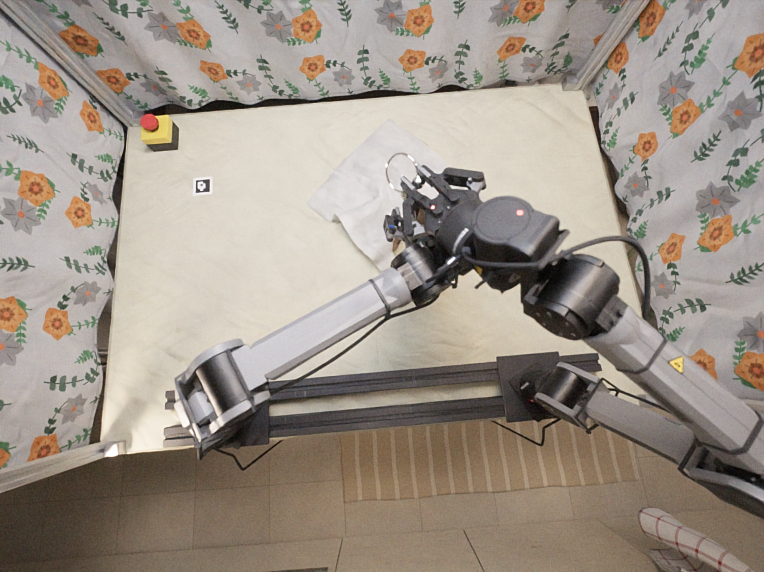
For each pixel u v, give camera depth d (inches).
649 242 32.73
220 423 15.19
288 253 34.57
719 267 25.71
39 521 55.25
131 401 31.54
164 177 36.61
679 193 28.86
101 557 50.50
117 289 33.92
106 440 30.82
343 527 54.60
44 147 28.82
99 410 58.95
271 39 31.28
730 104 23.90
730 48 23.86
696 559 37.18
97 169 34.32
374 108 38.24
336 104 38.41
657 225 31.18
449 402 29.76
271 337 16.08
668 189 30.27
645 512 40.24
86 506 55.66
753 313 24.21
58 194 29.03
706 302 27.58
